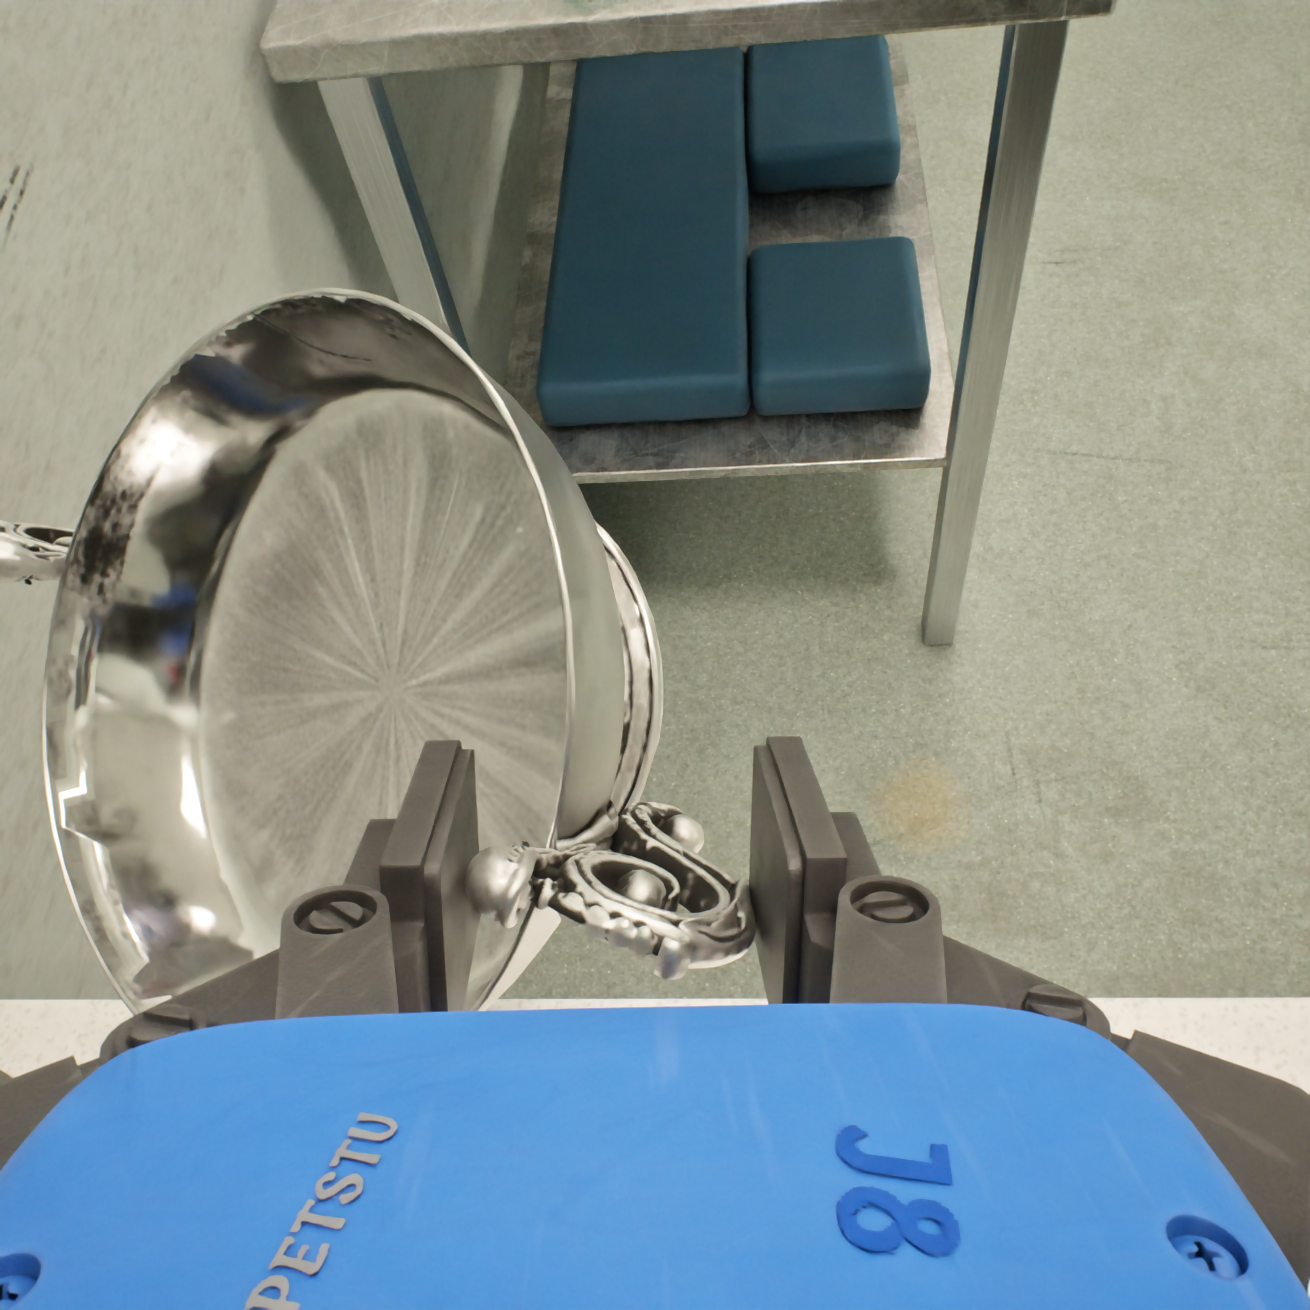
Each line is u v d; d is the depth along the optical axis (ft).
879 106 4.487
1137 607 4.562
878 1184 0.274
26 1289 0.256
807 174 4.464
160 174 2.189
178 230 2.248
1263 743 4.195
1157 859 4.000
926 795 4.217
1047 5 2.394
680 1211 0.263
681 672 4.611
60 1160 0.289
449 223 4.133
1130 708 4.325
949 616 4.388
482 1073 0.316
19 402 1.761
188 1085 0.315
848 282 3.958
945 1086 0.313
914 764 4.289
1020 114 2.676
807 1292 0.242
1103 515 4.823
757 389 3.796
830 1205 0.267
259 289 2.592
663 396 3.822
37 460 1.799
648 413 3.890
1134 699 4.344
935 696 4.437
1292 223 5.670
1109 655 4.457
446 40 2.493
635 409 3.876
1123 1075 0.324
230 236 2.463
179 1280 0.248
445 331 3.275
